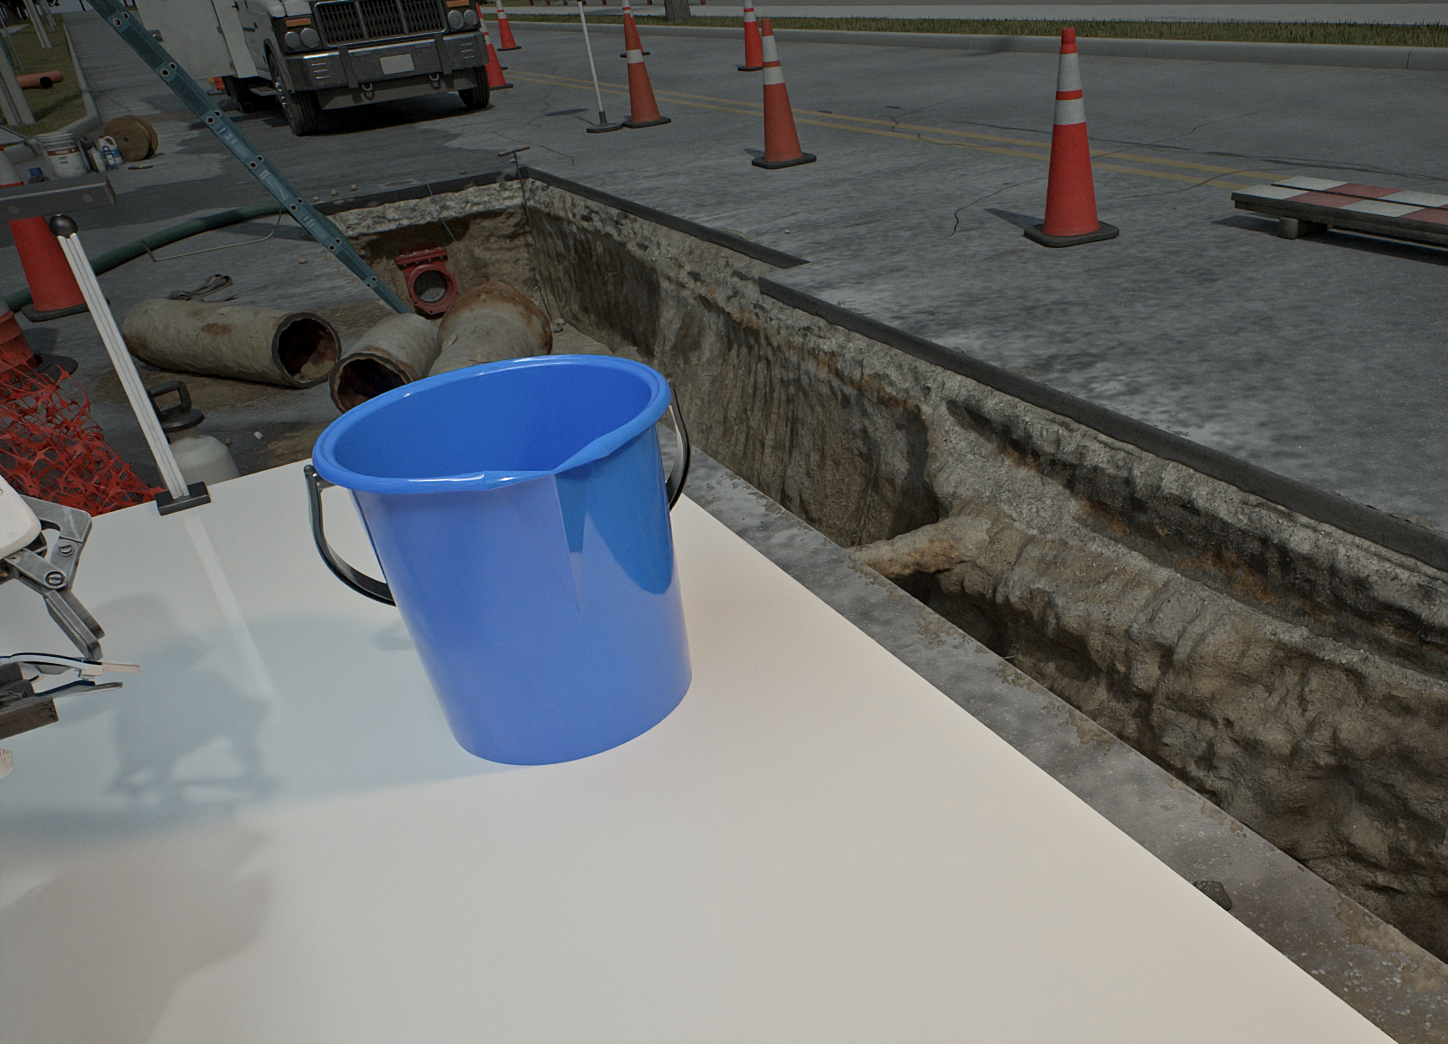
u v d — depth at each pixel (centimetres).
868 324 490.3
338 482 83.4
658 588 95.9
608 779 94.1
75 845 93.1
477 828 90.3
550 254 925.8
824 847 84.8
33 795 99.6
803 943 76.9
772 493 574.4
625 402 101.1
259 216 834.4
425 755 99.3
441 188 905.8
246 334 467.8
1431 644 286.3
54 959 82.1
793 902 80.3
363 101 1211.7
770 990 73.8
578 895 82.8
